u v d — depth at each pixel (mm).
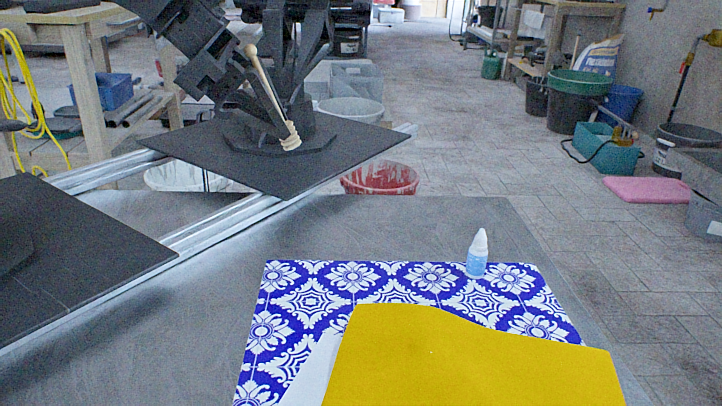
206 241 650
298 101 889
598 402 444
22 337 451
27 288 508
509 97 3931
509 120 3358
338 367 462
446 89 4090
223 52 434
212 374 460
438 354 438
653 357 1365
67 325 512
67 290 507
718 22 2617
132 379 451
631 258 1825
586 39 3998
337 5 516
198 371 462
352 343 484
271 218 739
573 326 538
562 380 465
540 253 678
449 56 5494
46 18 1634
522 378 451
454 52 5745
